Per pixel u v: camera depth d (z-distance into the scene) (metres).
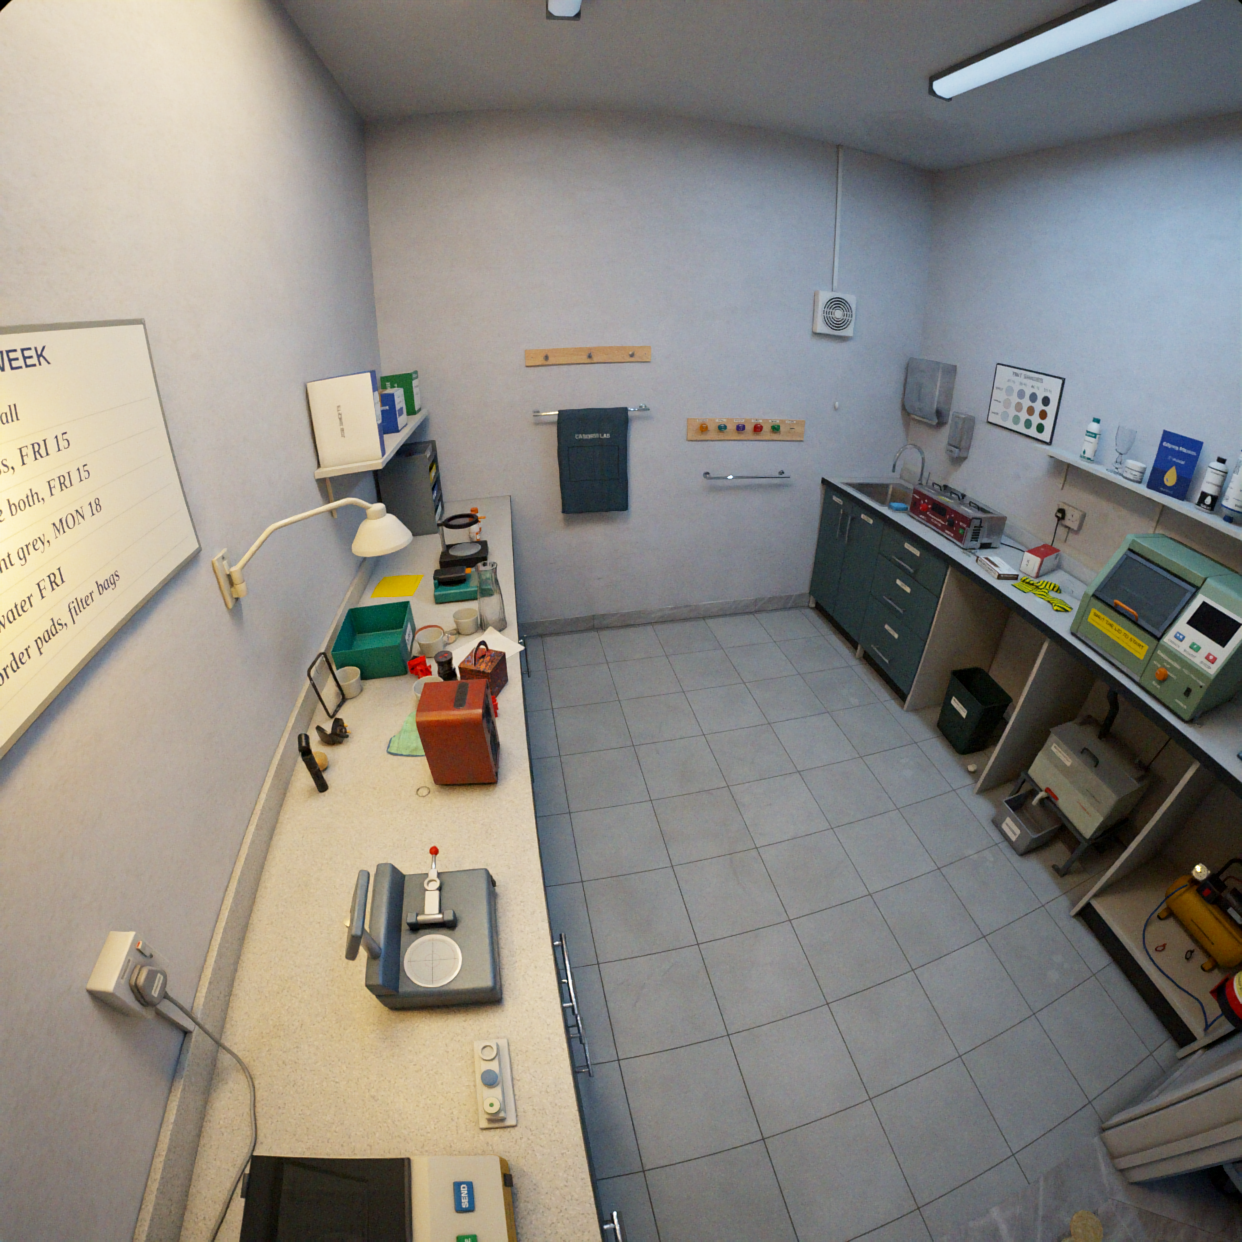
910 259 2.393
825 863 1.840
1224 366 1.111
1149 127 1.041
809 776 2.226
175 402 0.713
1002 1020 1.221
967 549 2.152
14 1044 0.275
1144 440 1.495
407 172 1.793
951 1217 0.791
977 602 2.282
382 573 1.967
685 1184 0.956
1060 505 1.946
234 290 0.871
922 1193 0.857
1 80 0.254
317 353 1.419
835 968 1.477
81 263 0.439
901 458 3.067
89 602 0.509
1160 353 1.332
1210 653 1.034
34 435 0.403
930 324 2.556
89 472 0.505
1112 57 0.795
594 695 2.722
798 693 2.716
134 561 0.610
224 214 0.775
